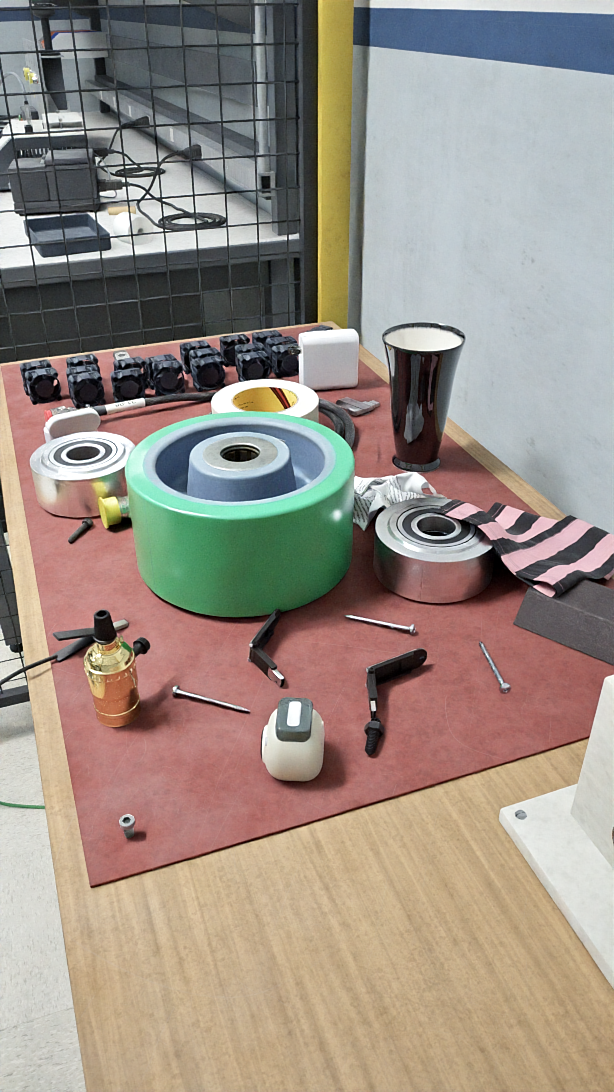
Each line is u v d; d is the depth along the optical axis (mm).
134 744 612
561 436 982
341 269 1400
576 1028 443
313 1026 445
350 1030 444
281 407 1042
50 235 1651
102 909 504
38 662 677
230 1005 455
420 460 945
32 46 2389
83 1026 446
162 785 580
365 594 762
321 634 715
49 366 1141
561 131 874
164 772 590
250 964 475
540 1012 450
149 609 746
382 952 480
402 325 923
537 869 517
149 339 1703
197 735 619
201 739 616
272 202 1635
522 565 746
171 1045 437
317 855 536
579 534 822
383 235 1319
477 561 732
